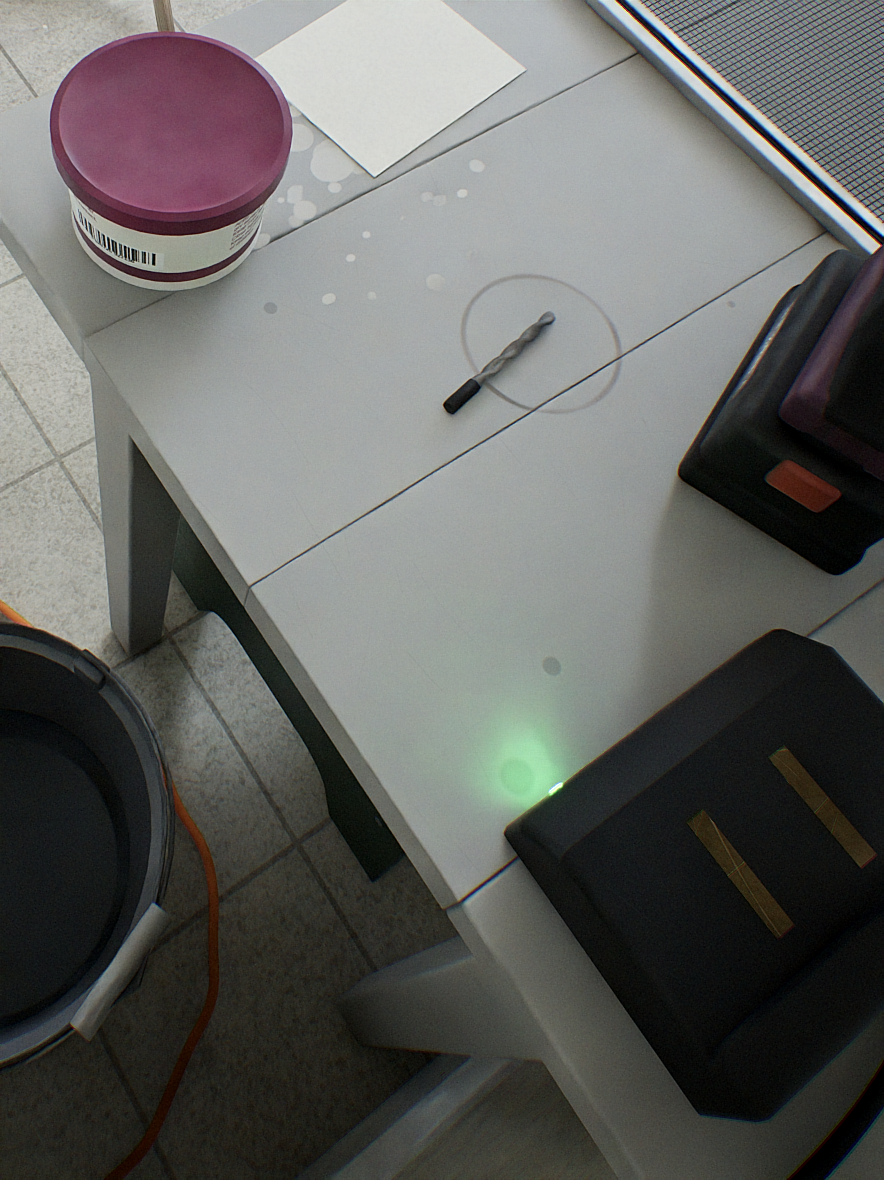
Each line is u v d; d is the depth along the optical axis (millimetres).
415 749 457
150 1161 1008
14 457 1311
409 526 502
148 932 841
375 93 619
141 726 923
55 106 519
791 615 493
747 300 570
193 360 535
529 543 501
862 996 381
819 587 500
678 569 500
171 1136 1017
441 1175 796
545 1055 424
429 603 486
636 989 399
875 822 416
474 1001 653
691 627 488
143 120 520
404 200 587
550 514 509
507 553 499
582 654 479
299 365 537
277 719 1189
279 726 1185
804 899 402
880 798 420
